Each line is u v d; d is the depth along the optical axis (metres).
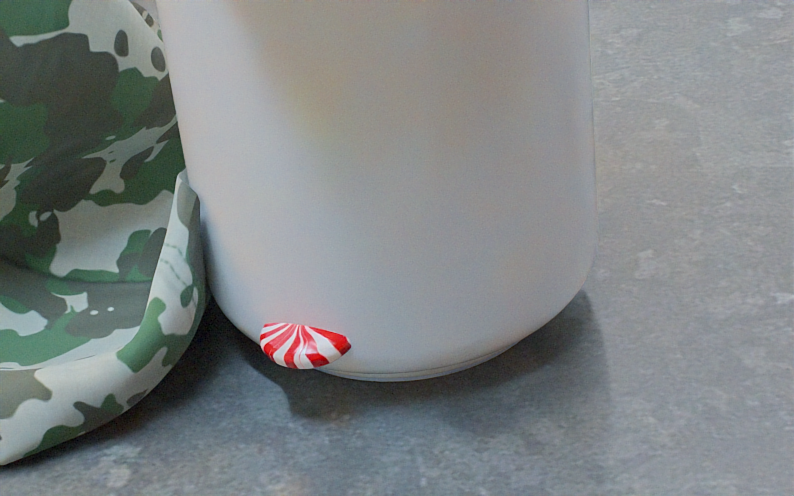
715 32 0.676
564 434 0.515
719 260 0.569
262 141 0.500
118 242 0.604
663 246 0.578
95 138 0.583
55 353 0.570
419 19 0.474
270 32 0.481
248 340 0.568
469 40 0.480
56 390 0.527
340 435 0.528
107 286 0.594
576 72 0.511
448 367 0.538
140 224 0.610
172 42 0.513
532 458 0.509
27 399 0.527
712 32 0.676
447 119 0.489
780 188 0.594
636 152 0.621
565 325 0.553
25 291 0.591
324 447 0.524
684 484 0.494
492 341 0.524
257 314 0.535
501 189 0.504
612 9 0.700
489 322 0.521
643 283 0.565
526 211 0.511
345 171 0.495
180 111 0.527
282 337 0.525
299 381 0.549
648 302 0.557
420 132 0.489
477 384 0.537
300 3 0.474
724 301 0.552
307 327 0.524
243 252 0.526
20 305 0.587
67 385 0.527
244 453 0.527
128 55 0.567
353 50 0.477
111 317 0.582
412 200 0.498
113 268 0.598
